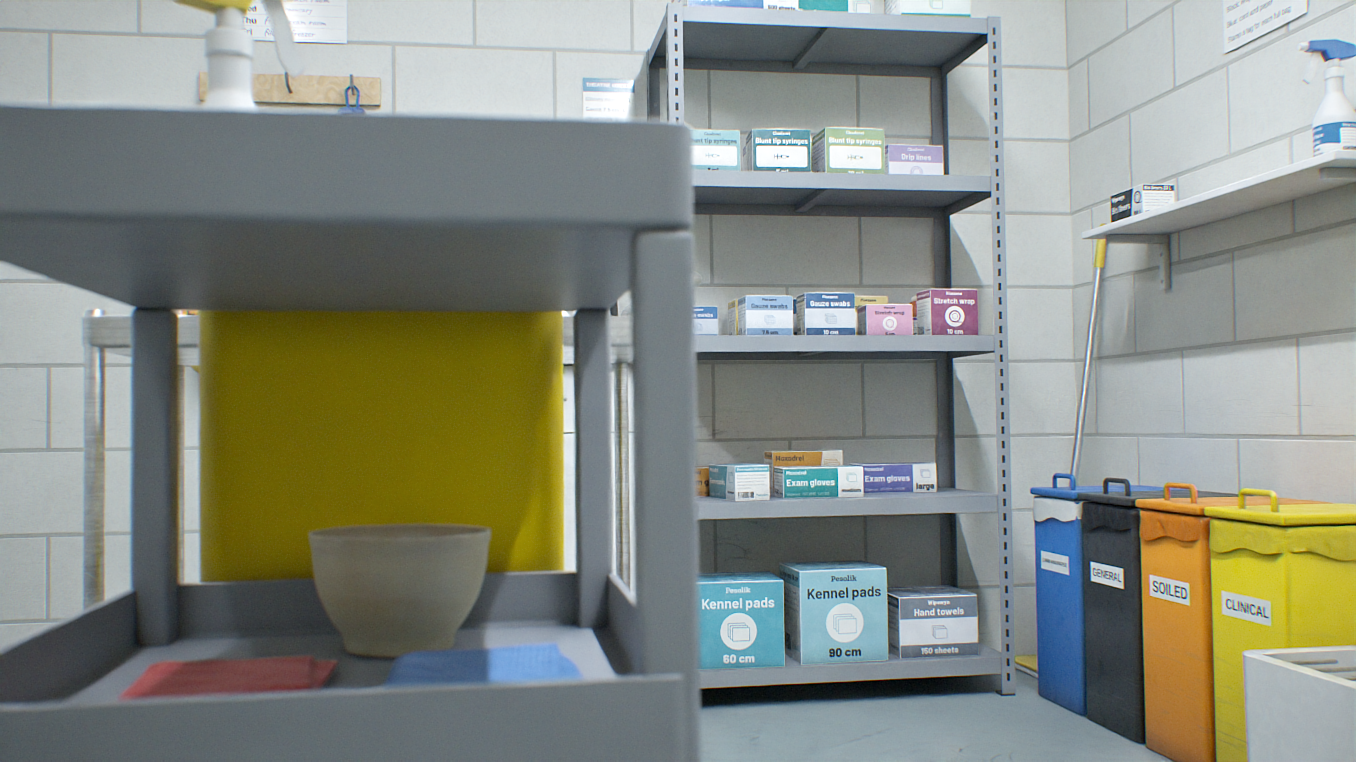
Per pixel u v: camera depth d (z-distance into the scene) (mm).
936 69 3640
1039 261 3682
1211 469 2998
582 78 3478
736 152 3171
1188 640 2486
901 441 3592
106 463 3236
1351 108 2379
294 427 1208
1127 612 2722
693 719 716
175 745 667
